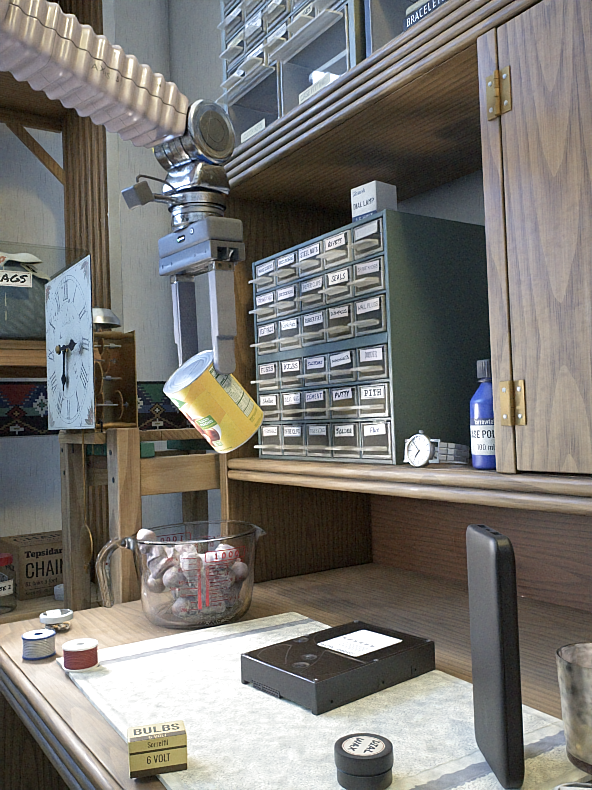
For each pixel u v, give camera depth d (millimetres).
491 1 623
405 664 634
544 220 581
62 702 626
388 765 452
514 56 603
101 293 1428
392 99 759
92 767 506
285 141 900
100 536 1446
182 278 899
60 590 1330
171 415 1872
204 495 1330
